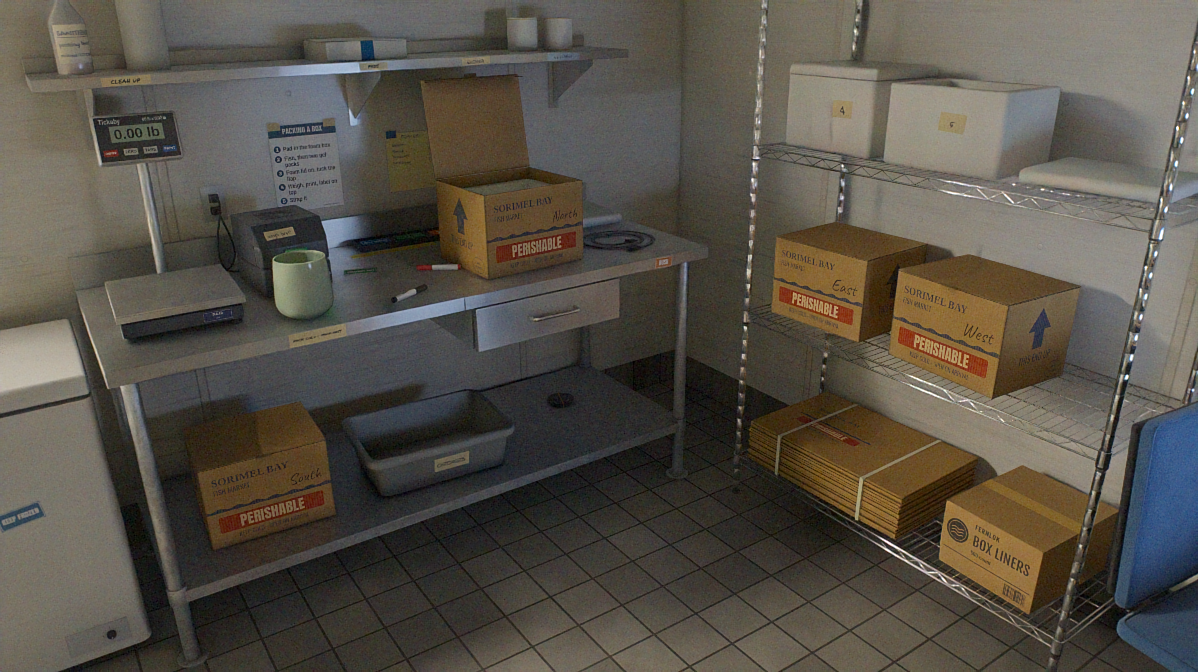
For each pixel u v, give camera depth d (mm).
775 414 3015
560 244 2677
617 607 2527
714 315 3713
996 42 2417
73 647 2230
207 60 2523
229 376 2858
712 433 3540
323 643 2390
